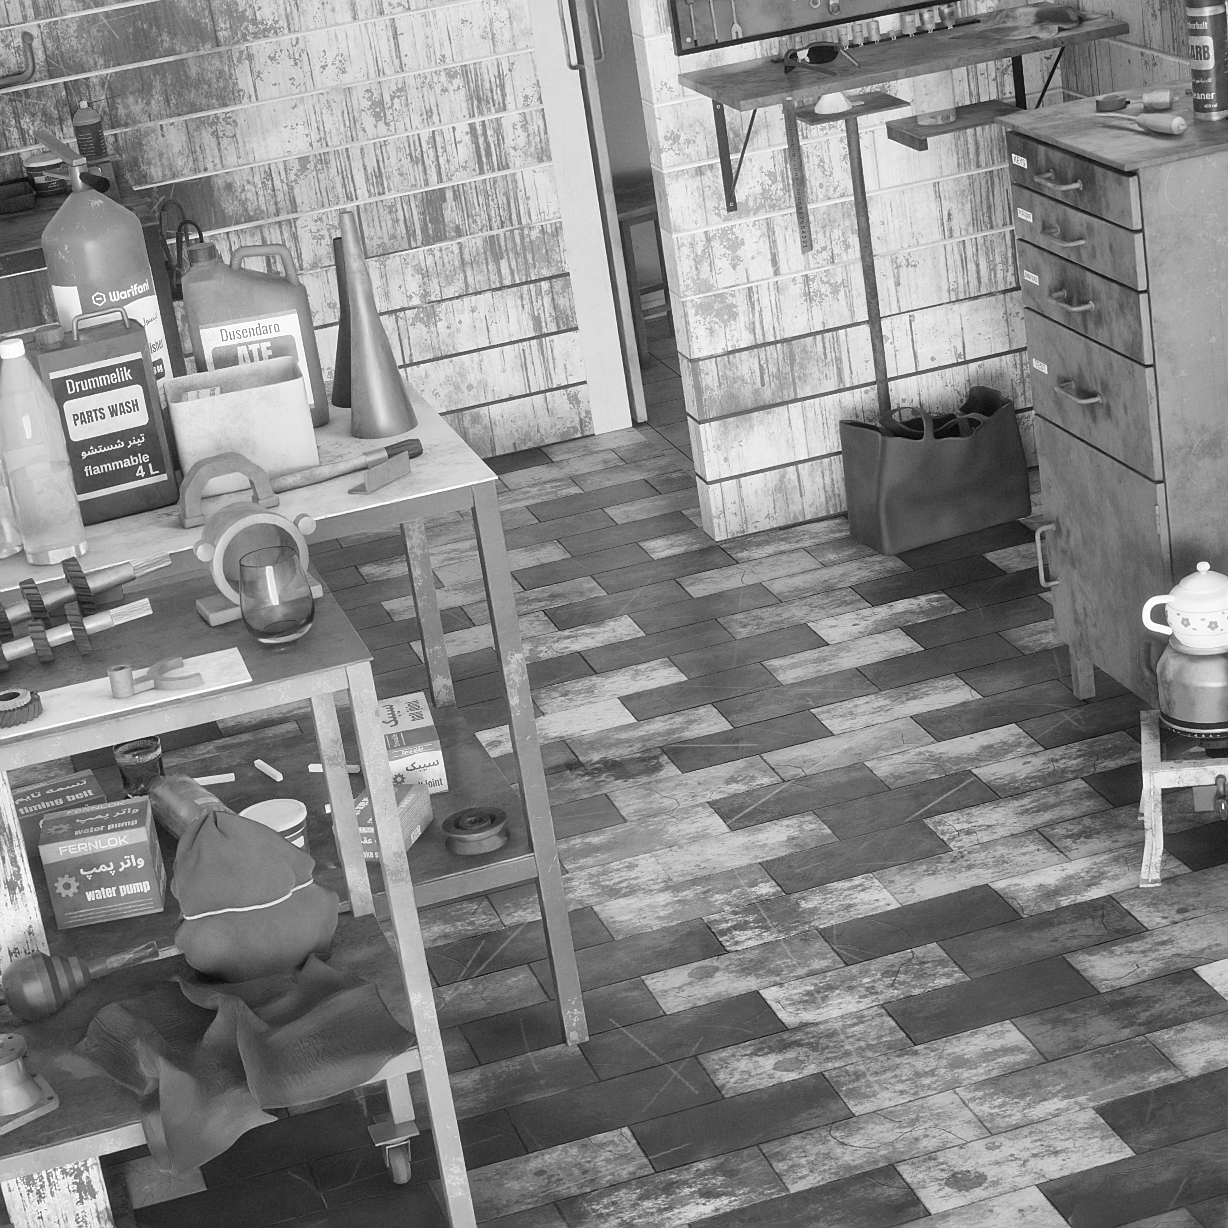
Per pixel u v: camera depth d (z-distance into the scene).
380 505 4.170
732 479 6.554
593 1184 4.128
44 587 4.071
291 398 4.283
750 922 4.815
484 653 6.155
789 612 6.116
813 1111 4.225
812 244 5.984
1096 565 5.177
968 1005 4.448
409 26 7.060
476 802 4.608
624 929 4.858
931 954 4.619
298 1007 3.816
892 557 6.335
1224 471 4.872
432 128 7.150
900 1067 4.305
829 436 6.587
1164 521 4.871
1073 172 4.874
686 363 6.477
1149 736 4.794
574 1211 4.069
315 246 7.158
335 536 4.165
